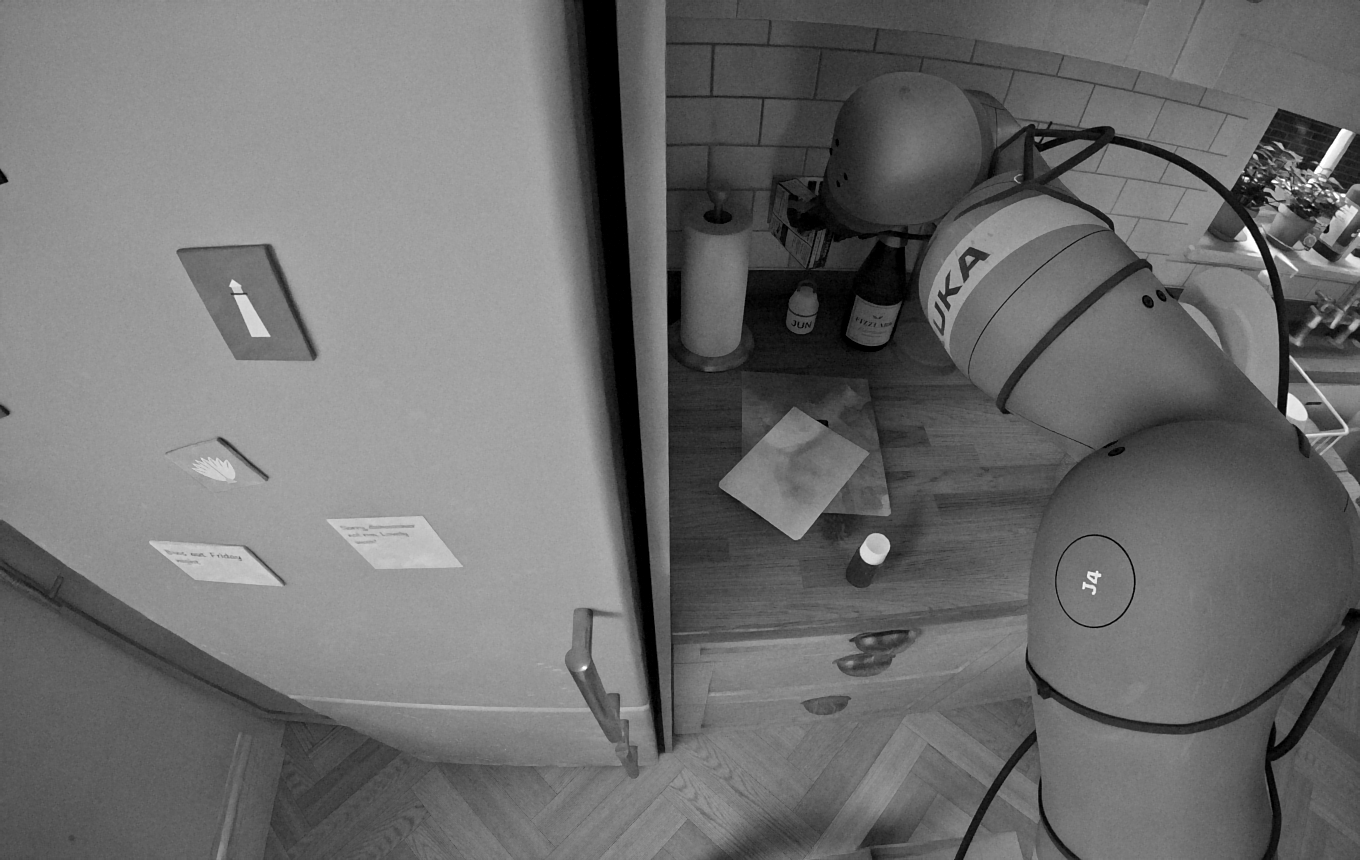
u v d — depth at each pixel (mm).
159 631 756
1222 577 168
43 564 577
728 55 715
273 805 1200
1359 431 1029
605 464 335
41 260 192
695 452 817
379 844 1173
